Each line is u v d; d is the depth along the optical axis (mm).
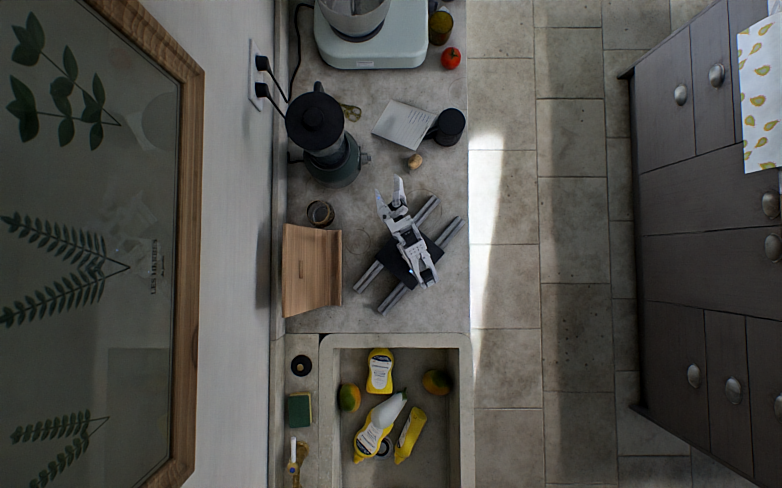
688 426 1654
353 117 1213
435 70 1222
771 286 1301
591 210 2111
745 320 1397
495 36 2168
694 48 1618
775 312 1287
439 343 1173
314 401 1163
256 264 968
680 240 1696
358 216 1195
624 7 2178
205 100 689
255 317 959
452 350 1274
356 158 1087
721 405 1493
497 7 2178
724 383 1480
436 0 1235
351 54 1131
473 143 2133
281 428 1125
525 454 2037
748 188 1381
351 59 1146
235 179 830
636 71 1987
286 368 1169
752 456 1369
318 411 1165
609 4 2179
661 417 1814
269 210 1081
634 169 2098
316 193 1200
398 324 1176
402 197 916
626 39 2167
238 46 849
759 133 1282
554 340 2070
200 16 671
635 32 2170
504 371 2062
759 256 1342
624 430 2044
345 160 1038
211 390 711
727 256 1466
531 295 2085
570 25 2171
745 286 1394
